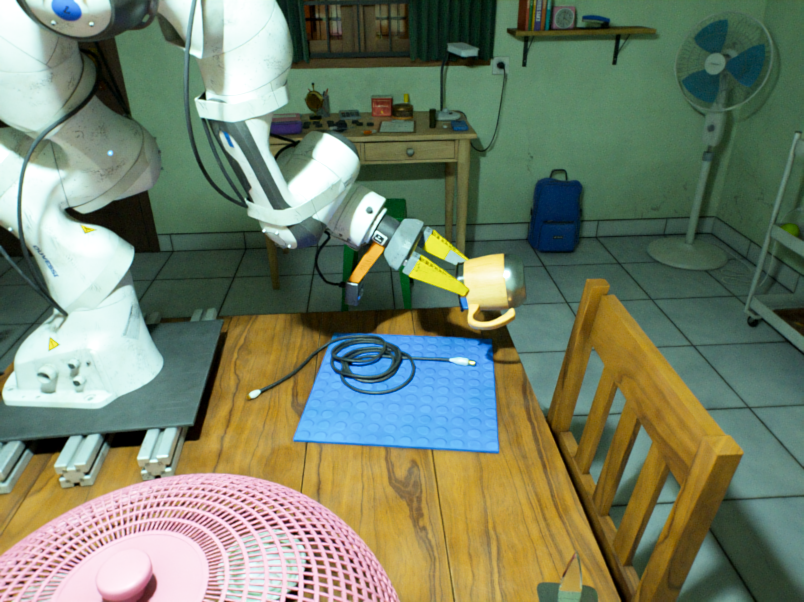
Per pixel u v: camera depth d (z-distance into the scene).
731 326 2.608
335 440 0.880
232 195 3.258
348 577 0.685
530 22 2.788
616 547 0.887
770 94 2.980
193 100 3.024
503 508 0.771
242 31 0.633
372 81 3.035
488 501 0.781
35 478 0.826
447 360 1.049
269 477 0.822
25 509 0.778
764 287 2.928
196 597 0.472
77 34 0.555
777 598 1.477
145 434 0.903
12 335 2.602
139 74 2.954
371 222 0.940
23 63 0.626
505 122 3.170
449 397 0.967
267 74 0.681
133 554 0.477
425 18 2.843
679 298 2.841
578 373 1.065
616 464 0.907
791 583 1.513
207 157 3.157
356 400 0.963
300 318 1.205
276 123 2.618
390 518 0.758
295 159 0.848
